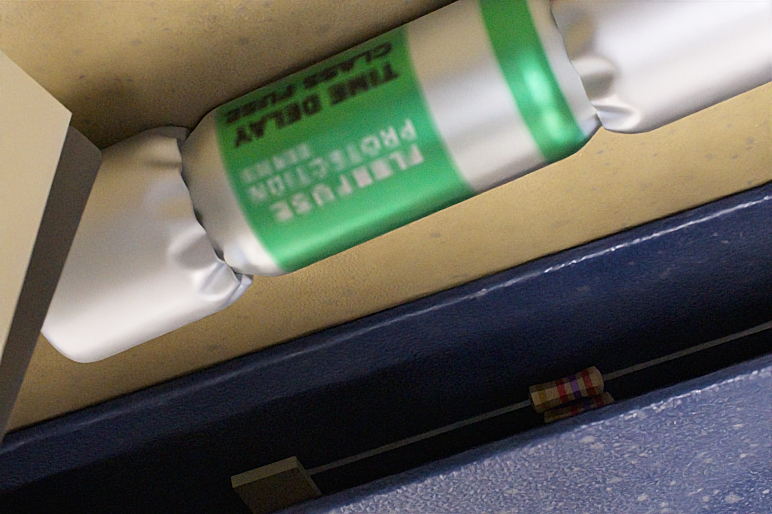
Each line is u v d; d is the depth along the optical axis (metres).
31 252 0.061
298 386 0.162
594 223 0.155
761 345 0.171
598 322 0.163
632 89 0.121
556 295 0.158
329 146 0.124
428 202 0.126
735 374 0.146
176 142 0.129
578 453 0.150
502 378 0.167
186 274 0.127
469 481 0.150
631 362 0.169
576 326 0.163
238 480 0.169
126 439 0.163
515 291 0.157
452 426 0.169
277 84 0.128
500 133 0.123
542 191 0.150
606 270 0.157
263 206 0.125
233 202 0.125
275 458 0.170
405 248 0.152
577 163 0.148
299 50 0.131
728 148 0.150
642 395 0.147
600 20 0.119
